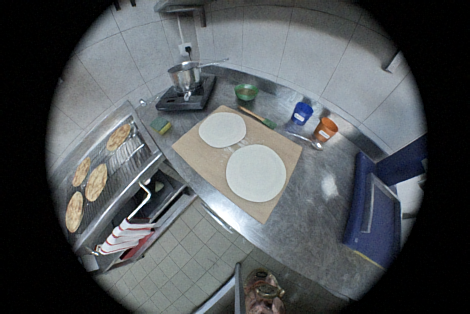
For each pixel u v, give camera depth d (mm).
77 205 189
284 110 495
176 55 551
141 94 530
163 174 678
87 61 185
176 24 400
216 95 557
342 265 155
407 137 174
